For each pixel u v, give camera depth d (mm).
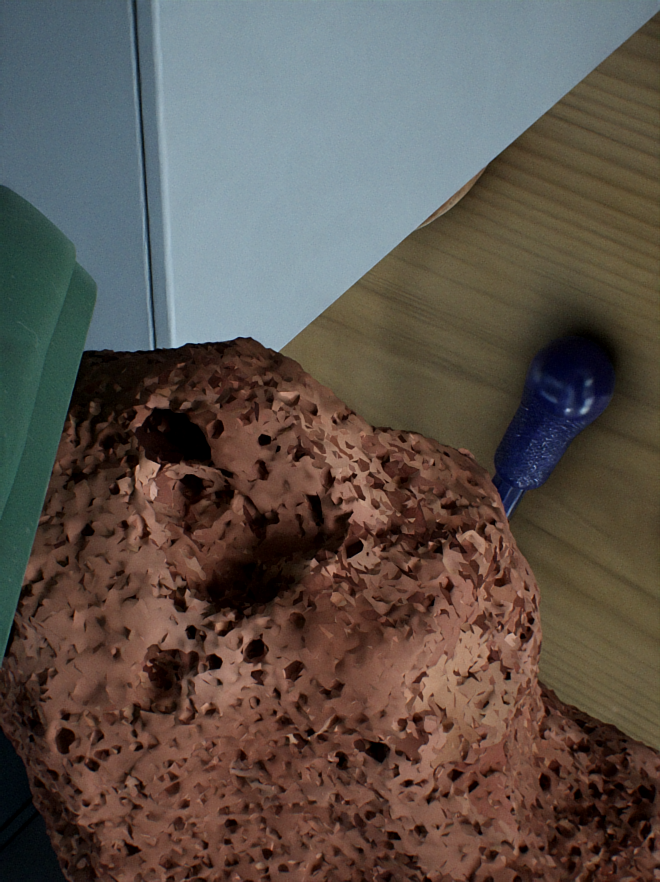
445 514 161
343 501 157
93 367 162
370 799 164
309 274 336
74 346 155
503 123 373
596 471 606
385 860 167
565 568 640
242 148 302
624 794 178
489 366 608
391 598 157
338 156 327
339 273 345
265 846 168
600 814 177
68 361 153
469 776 166
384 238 353
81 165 298
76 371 154
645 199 534
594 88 523
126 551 156
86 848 170
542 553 643
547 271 571
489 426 623
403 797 163
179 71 280
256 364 160
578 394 561
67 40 284
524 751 175
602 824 177
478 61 354
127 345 317
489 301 592
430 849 165
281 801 164
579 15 380
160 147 285
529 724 177
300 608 155
